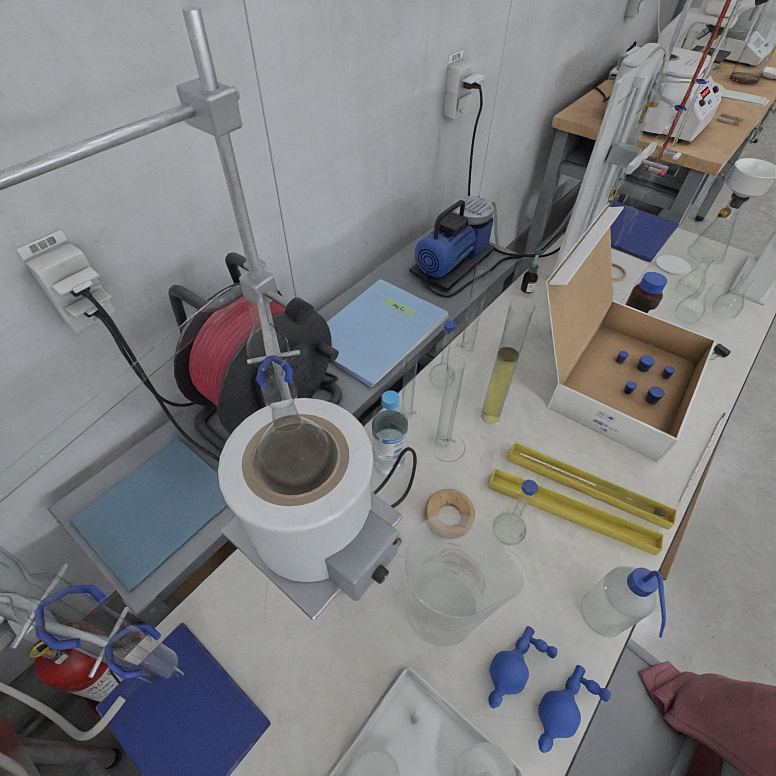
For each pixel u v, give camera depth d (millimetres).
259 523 475
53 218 737
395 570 858
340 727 712
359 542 563
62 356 858
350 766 680
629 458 1006
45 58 636
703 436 1042
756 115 1871
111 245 827
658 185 1873
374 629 797
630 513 926
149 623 863
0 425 832
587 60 1979
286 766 683
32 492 948
